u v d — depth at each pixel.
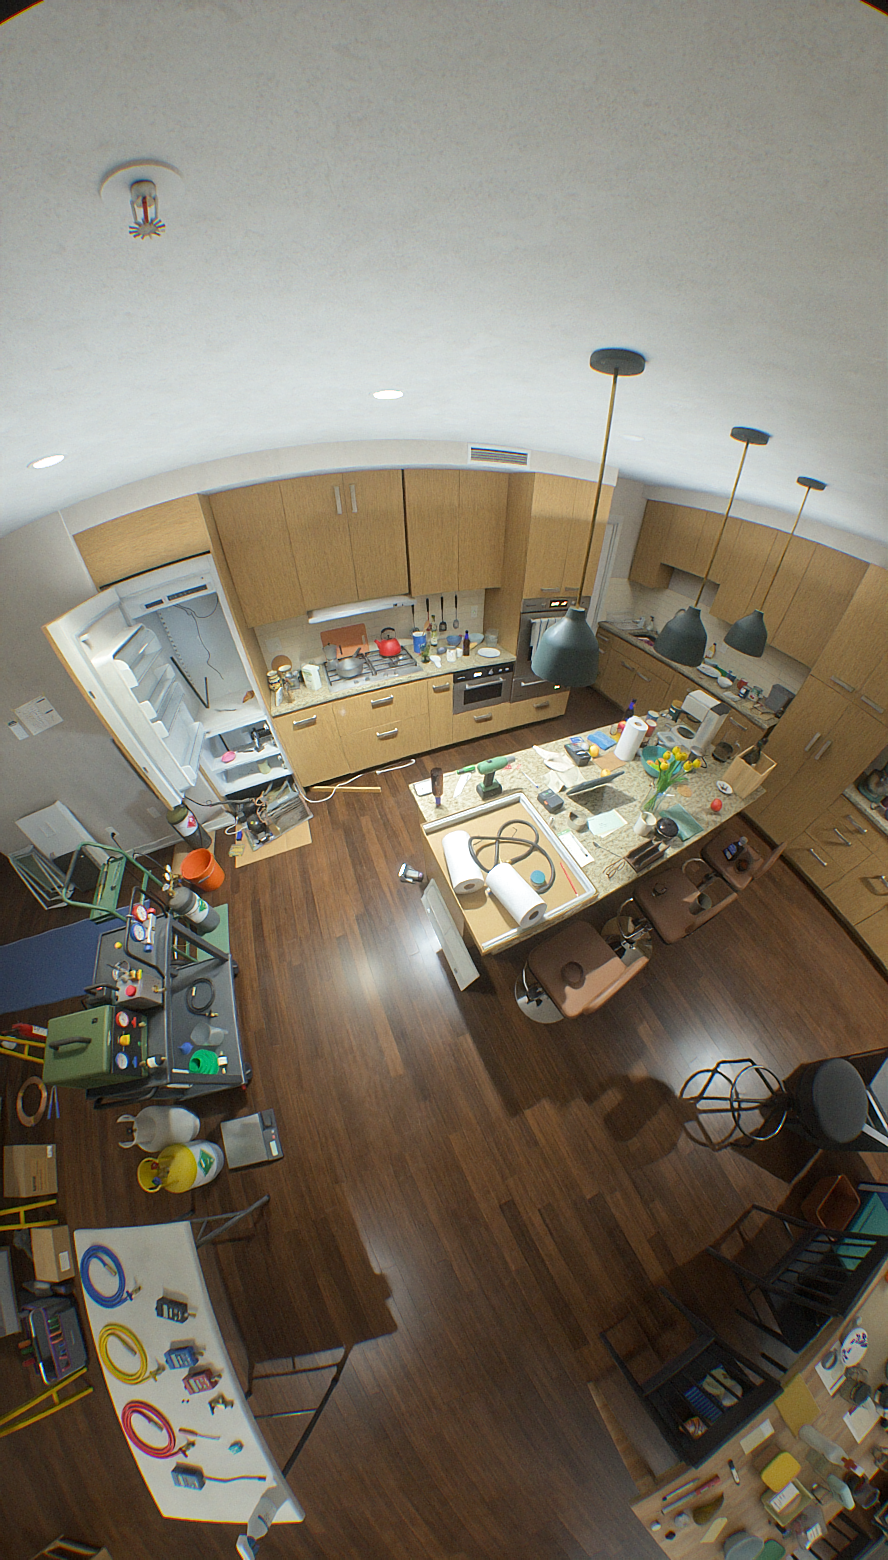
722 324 0.197
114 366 0.221
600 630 3.667
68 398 0.234
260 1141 1.226
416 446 1.421
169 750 1.518
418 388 0.654
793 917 2.040
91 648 1.057
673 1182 1.085
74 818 1.906
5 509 0.520
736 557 2.162
